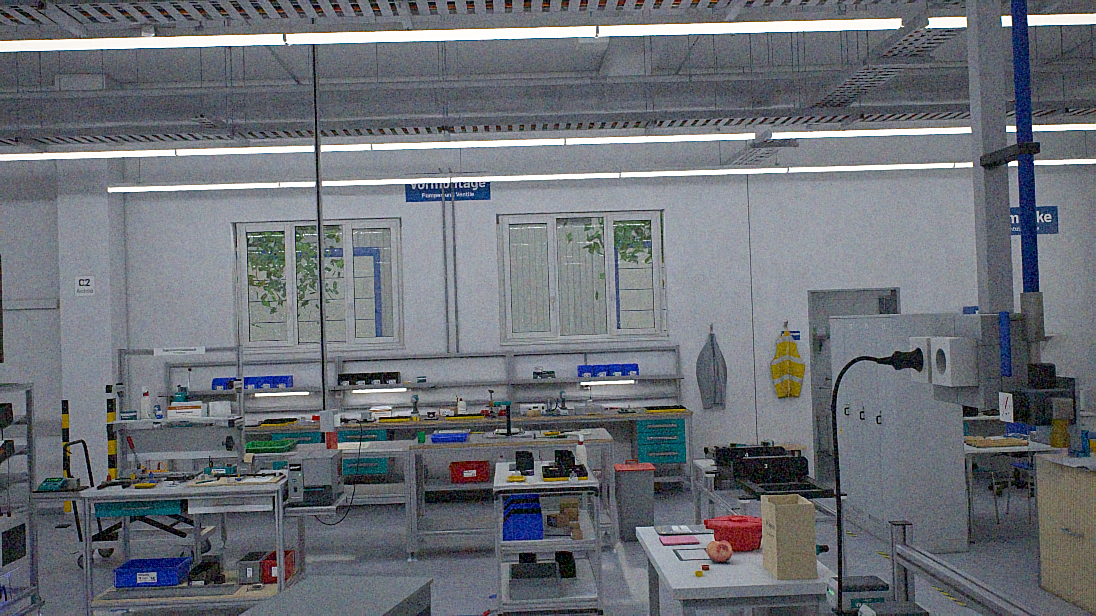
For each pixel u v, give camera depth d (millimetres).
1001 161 1601
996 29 1657
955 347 1584
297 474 6553
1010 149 1548
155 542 8361
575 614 6031
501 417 10528
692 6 4908
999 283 1649
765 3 4883
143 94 7368
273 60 10445
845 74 6878
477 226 11249
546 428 11223
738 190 11338
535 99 9445
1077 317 11415
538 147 11286
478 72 11226
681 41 10241
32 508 6922
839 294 14171
